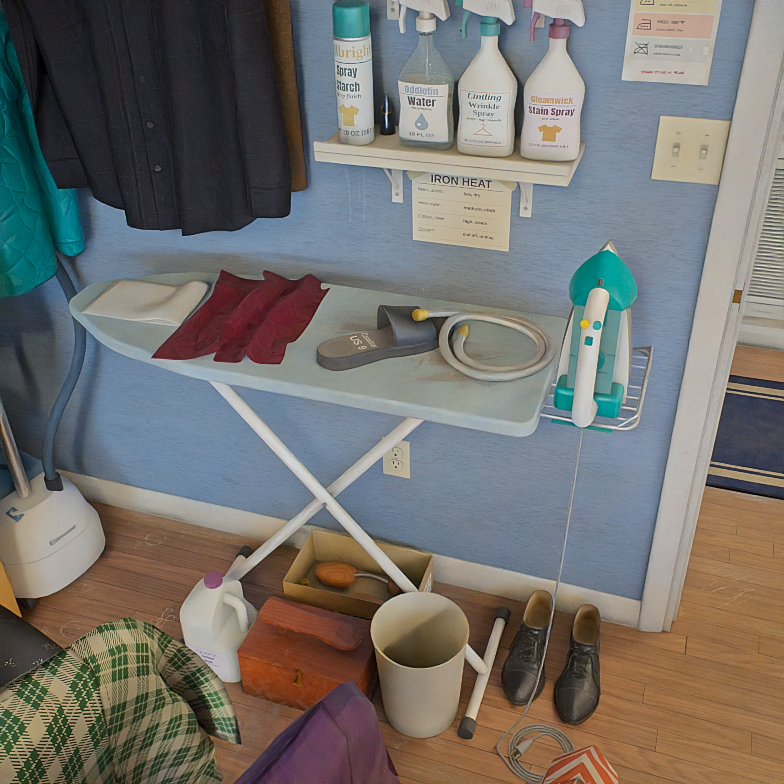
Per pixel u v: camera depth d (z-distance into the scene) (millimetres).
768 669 2176
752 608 2327
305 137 1857
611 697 2122
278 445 1960
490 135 1600
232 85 1655
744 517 2595
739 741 2024
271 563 2498
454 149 1662
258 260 2064
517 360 1675
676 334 1825
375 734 463
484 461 2167
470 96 1573
